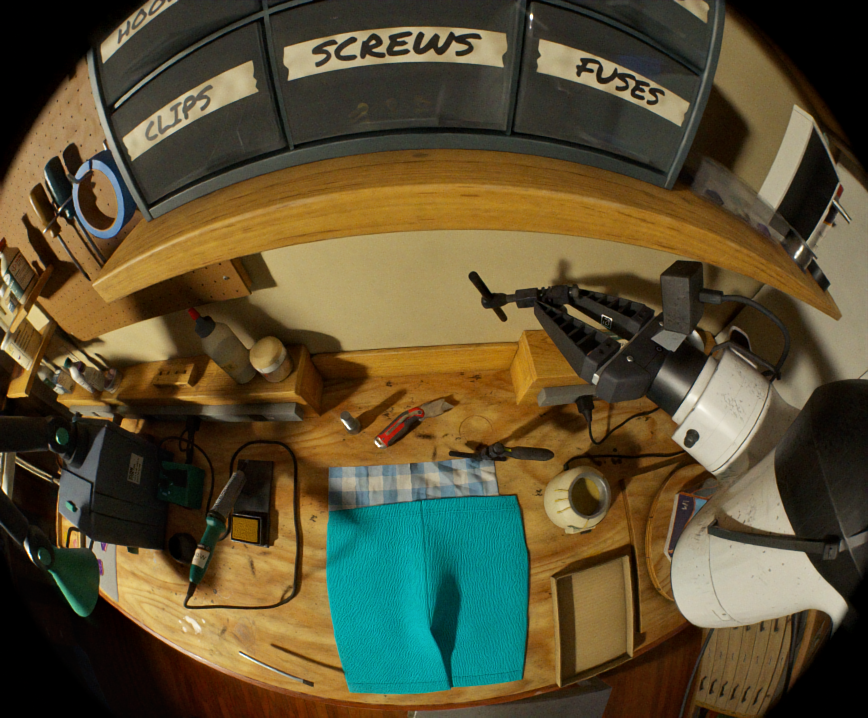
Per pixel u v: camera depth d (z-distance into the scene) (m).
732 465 0.117
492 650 0.326
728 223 0.103
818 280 0.118
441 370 0.582
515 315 0.465
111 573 0.272
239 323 0.414
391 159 0.093
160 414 0.447
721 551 0.073
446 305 0.434
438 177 0.082
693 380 0.151
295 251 0.314
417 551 0.414
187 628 0.276
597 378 0.195
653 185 0.105
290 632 0.327
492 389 0.578
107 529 0.219
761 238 0.113
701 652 0.087
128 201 0.129
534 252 0.348
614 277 0.386
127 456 0.325
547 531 0.437
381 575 0.396
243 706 0.518
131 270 0.076
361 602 0.369
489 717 0.298
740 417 0.113
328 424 0.535
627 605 0.340
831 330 0.156
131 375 0.440
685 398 0.156
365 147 0.095
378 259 0.345
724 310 0.450
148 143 0.055
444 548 0.418
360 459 0.503
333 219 0.085
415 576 0.388
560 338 0.232
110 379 0.404
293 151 0.090
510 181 0.082
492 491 0.476
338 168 0.090
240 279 0.305
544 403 0.505
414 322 0.464
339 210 0.083
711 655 0.477
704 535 0.094
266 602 0.352
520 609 0.364
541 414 0.551
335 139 0.094
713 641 0.531
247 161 0.092
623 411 0.552
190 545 0.362
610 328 0.246
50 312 0.194
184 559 0.337
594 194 0.083
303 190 0.081
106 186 0.118
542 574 0.398
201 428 0.516
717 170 0.186
